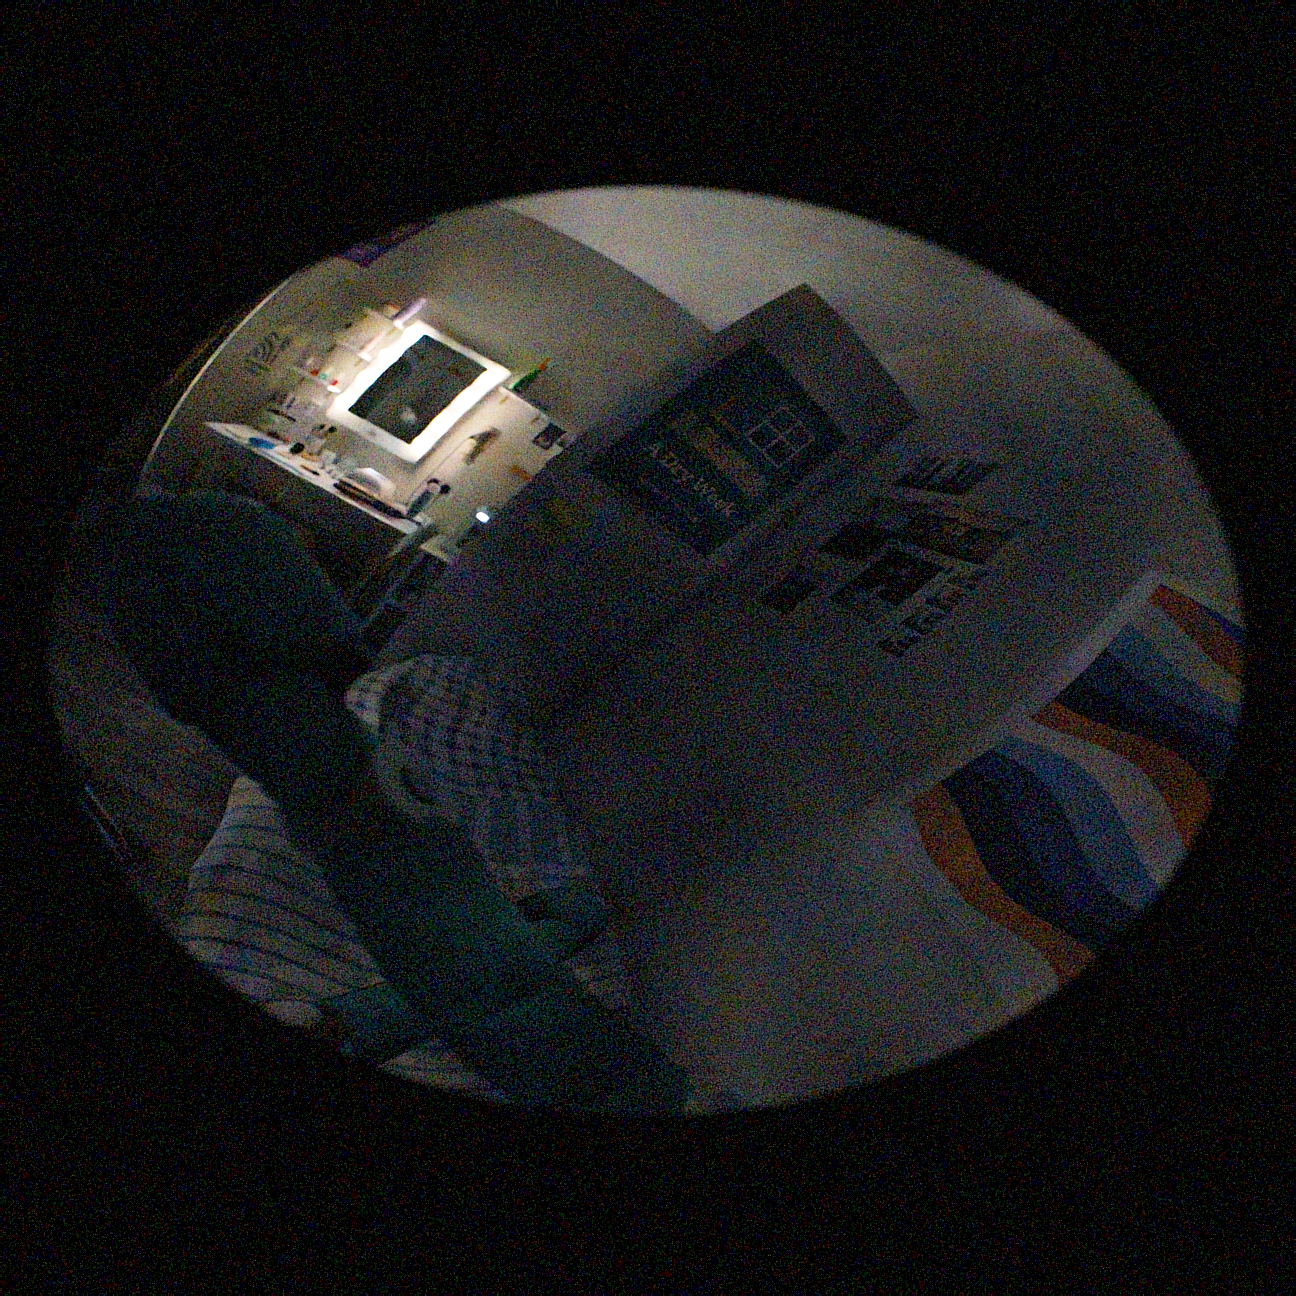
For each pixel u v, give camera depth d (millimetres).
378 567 1605
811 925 266
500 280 989
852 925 244
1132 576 222
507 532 578
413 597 1614
